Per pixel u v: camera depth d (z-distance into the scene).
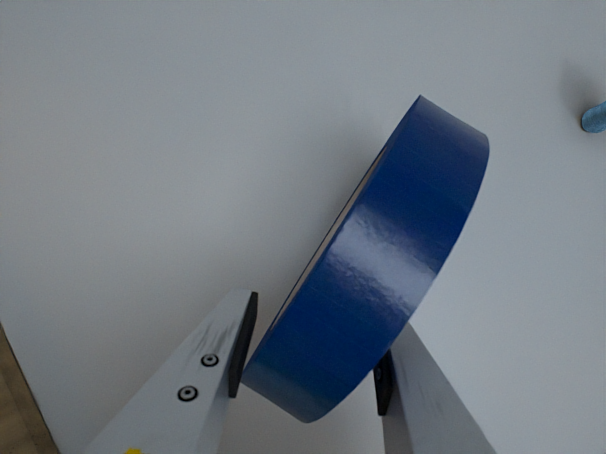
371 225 0.088
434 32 0.216
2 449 0.180
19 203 0.205
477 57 0.215
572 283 0.205
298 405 0.107
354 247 0.087
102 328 0.200
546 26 0.217
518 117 0.212
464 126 0.112
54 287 0.202
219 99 0.211
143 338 0.200
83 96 0.210
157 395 0.080
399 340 0.105
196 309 0.201
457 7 0.217
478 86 0.213
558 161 0.210
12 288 0.201
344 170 0.209
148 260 0.203
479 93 0.213
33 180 0.206
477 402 0.199
